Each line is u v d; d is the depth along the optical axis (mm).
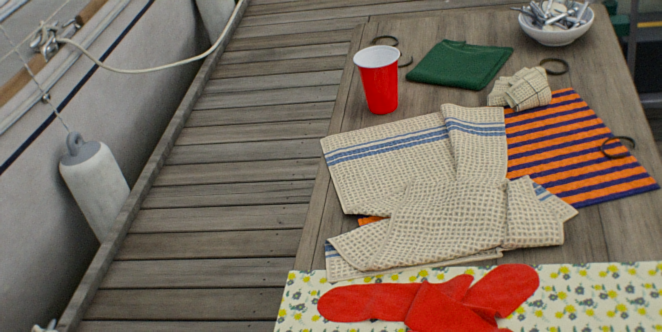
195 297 2492
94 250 3506
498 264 1172
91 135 3239
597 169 1317
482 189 1239
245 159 3124
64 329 2391
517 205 1198
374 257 1194
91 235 3360
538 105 1498
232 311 2412
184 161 3185
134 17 3622
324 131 3204
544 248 1184
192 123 3437
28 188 2824
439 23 1896
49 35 3070
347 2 4279
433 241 1218
